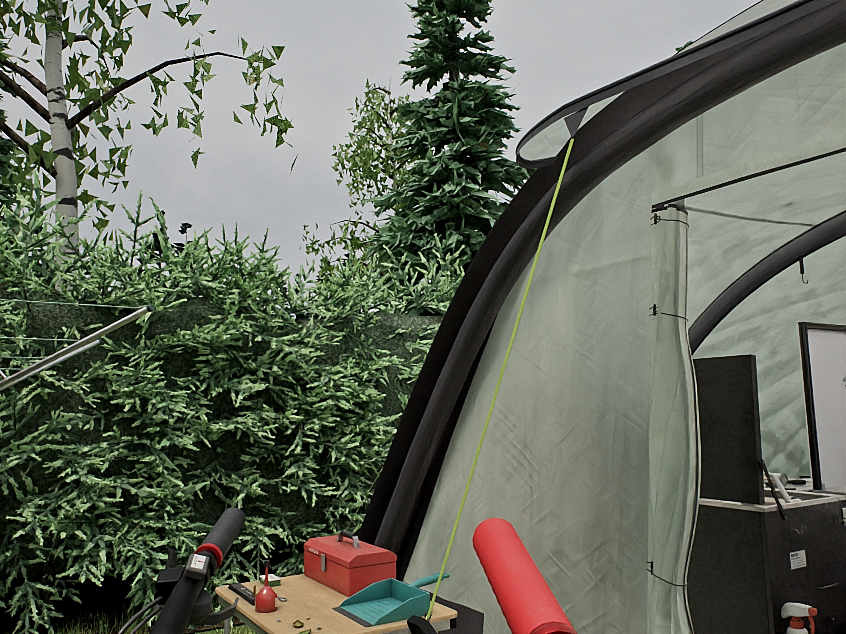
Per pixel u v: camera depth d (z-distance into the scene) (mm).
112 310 4537
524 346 2503
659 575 1796
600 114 2131
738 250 3397
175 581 743
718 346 4261
